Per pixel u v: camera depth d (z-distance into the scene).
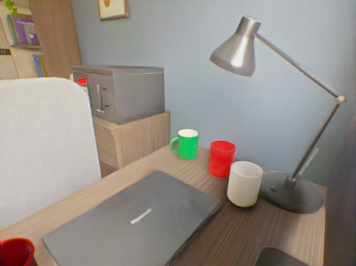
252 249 0.374
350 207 0.207
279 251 0.358
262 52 0.818
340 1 0.632
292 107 0.813
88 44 1.567
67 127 0.594
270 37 0.784
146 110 1.098
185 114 1.179
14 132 0.496
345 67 0.674
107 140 0.989
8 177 0.515
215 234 0.404
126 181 0.571
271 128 0.893
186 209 0.440
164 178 0.551
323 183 0.831
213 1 0.875
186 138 0.659
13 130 0.493
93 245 0.352
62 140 0.594
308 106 0.777
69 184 0.656
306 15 0.695
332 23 0.660
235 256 0.360
